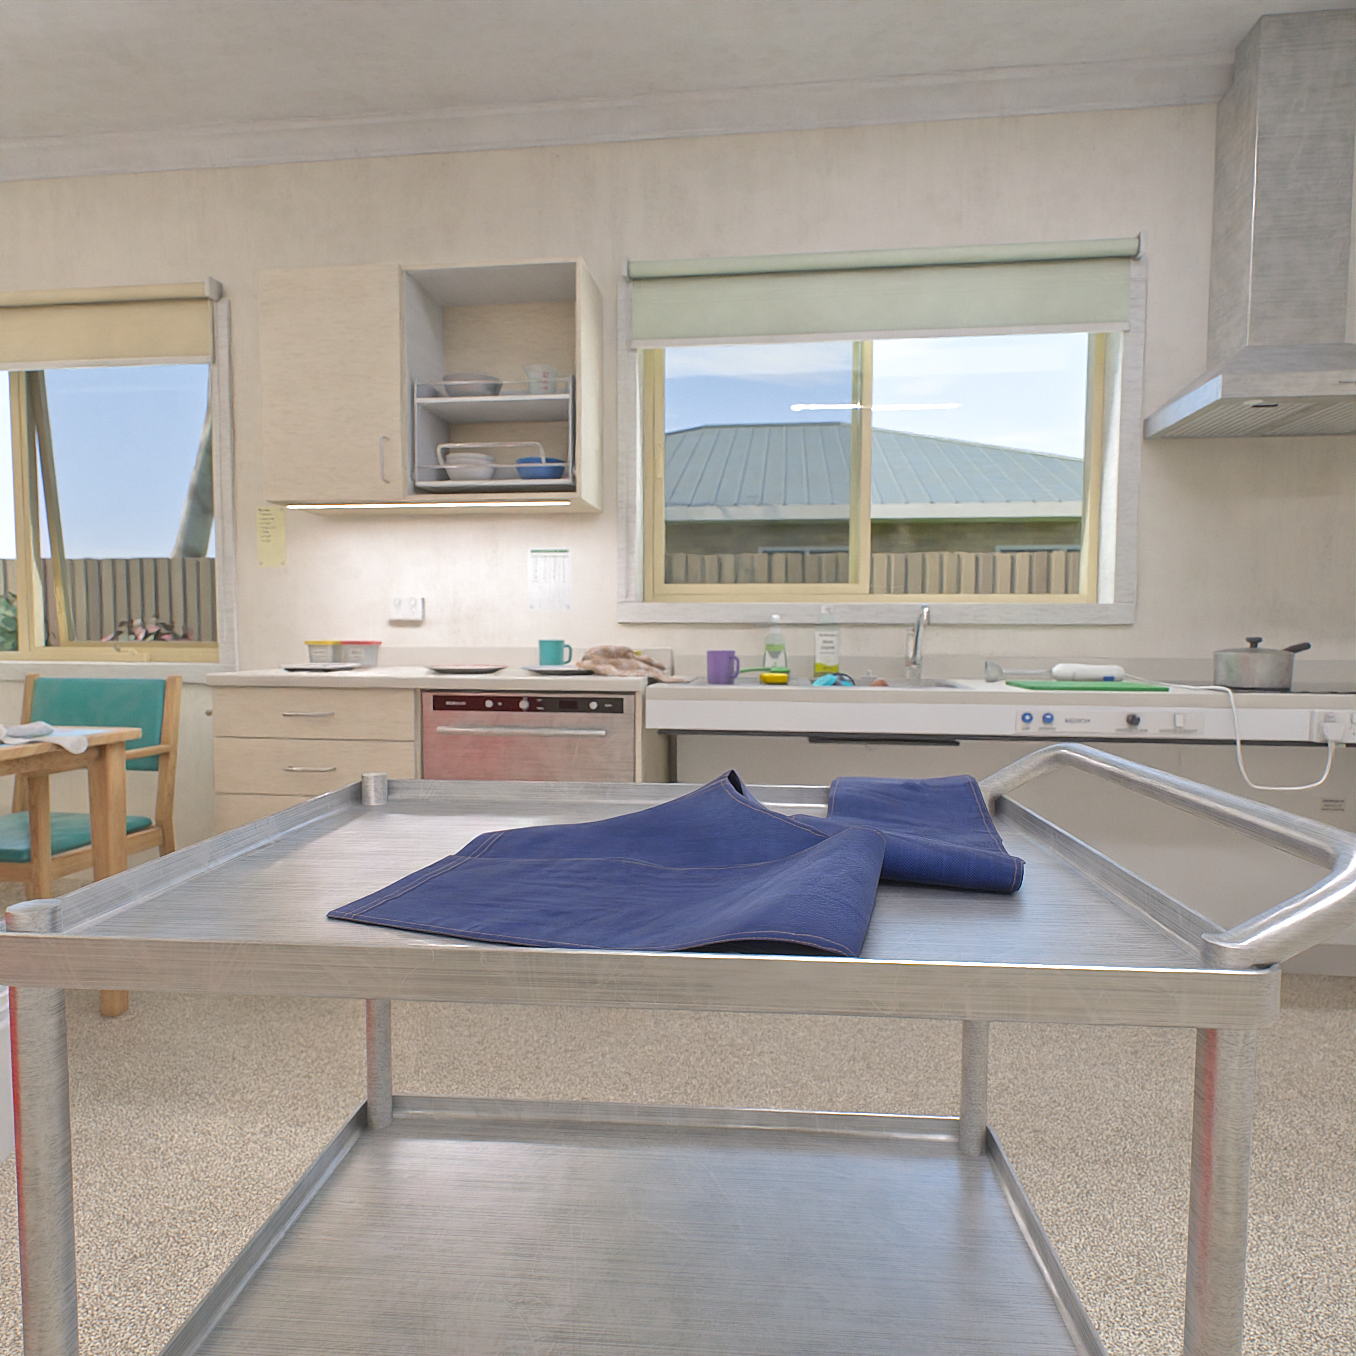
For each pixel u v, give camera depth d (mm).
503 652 2933
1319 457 2610
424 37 2451
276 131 2880
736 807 662
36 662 3186
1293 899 416
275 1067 2028
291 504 2710
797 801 878
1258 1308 1316
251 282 2987
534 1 2309
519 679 2311
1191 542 2668
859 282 2721
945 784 861
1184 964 465
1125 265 2625
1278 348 2351
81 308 3046
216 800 2460
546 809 863
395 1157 851
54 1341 466
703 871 600
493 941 490
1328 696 2070
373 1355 618
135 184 3017
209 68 2591
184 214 3002
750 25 2396
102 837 2246
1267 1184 1614
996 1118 1829
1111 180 2635
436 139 2863
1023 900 576
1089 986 404
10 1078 1671
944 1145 876
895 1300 672
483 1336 636
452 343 2893
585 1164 842
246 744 2439
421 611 2958
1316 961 2607
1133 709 2125
